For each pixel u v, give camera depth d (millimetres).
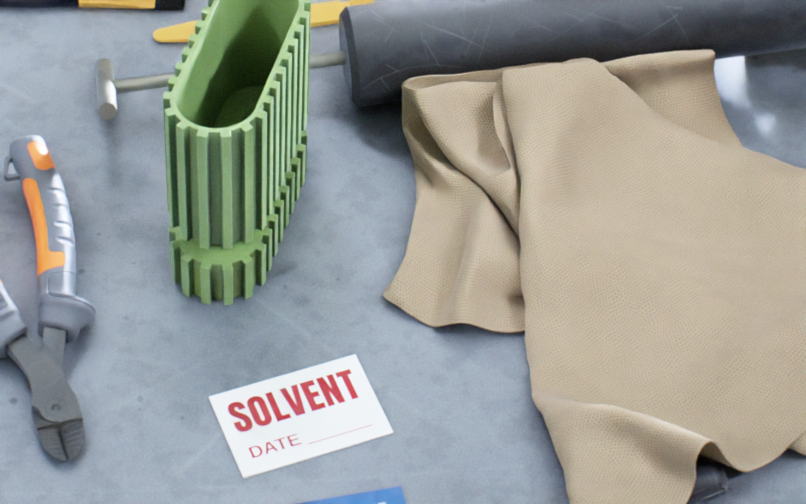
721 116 1238
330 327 1127
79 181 1187
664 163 1201
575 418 1064
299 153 1173
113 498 1049
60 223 1136
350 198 1188
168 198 1099
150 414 1084
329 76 1250
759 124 1239
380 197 1189
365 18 1204
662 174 1197
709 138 1228
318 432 1080
